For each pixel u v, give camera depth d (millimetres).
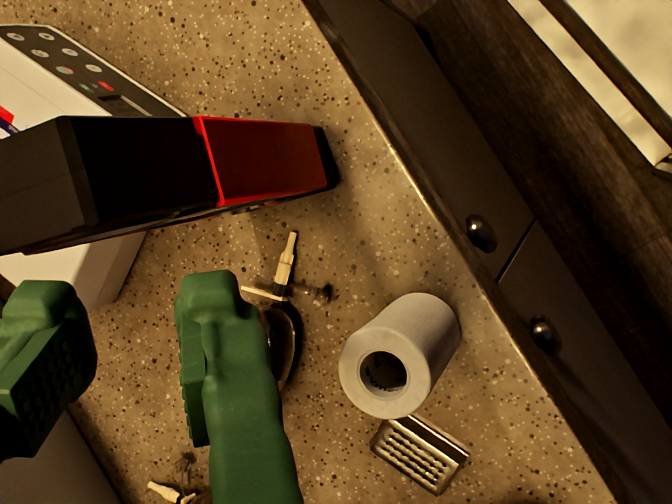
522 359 338
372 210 354
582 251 1172
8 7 423
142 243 416
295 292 381
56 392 163
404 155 354
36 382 154
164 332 422
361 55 604
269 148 286
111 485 459
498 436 350
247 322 168
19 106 363
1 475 393
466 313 345
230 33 367
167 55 385
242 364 153
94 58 396
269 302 388
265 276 386
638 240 1135
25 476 406
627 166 1121
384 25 816
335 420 386
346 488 391
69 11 406
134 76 396
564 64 1003
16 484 398
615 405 725
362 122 348
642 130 979
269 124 291
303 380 389
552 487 344
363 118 347
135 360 435
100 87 367
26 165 194
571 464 338
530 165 1180
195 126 241
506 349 340
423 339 288
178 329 174
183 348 156
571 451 337
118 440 453
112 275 403
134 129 209
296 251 376
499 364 343
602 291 1171
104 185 194
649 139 978
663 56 440
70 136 187
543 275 796
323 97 353
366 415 377
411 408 285
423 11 1203
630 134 986
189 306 164
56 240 199
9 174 197
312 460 397
